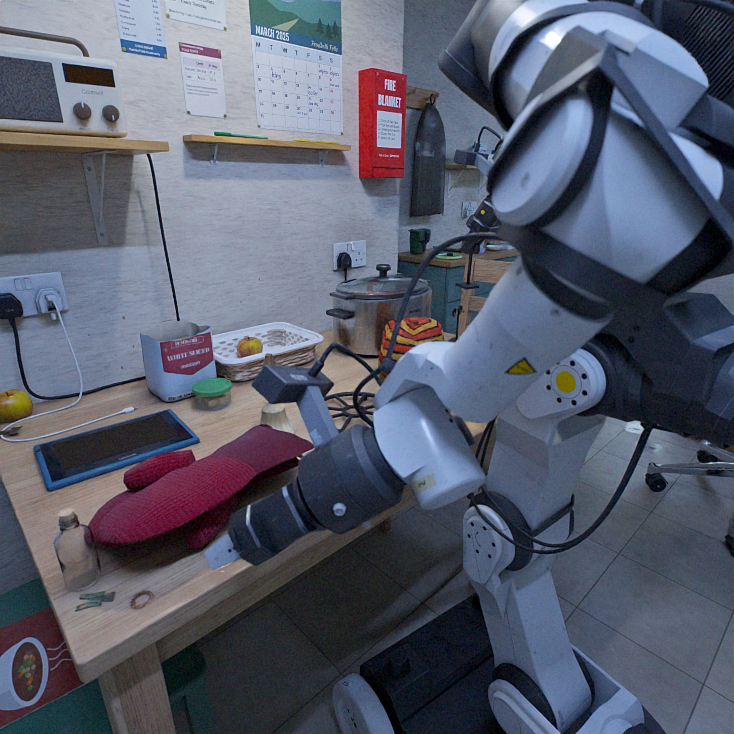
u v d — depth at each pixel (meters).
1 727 0.700
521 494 0.807
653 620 1.409
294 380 0.461
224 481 0.633
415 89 2.240
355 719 1.058
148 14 1.034
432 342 0.426
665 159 0.259
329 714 1.159
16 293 0.997
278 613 1.431
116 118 0.893
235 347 1.324
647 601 1.473
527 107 0.286
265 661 1.288
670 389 0.560
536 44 0.333
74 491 0.751
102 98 0.884
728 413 0.520
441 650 1.107
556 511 0.827
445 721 0.982
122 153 1.018
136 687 0.558
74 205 1.034
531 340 0.310
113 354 1.170
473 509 0.856
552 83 0.285
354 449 0.440
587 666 0.930
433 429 0.428
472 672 1.081
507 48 0.374
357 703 0.987
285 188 1.374
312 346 1.272
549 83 0.288
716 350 0.515
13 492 0.748
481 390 0.356
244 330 1.342
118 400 1.067
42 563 0.608
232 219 1.289
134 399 1.072
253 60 1.214
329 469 0.445
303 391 0.486
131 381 1.164
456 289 2.355
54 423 0.964
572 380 0.638
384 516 0.850
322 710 1.168
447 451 0.418
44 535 0.657
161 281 1.203
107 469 0.796
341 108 1.431
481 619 1.186
